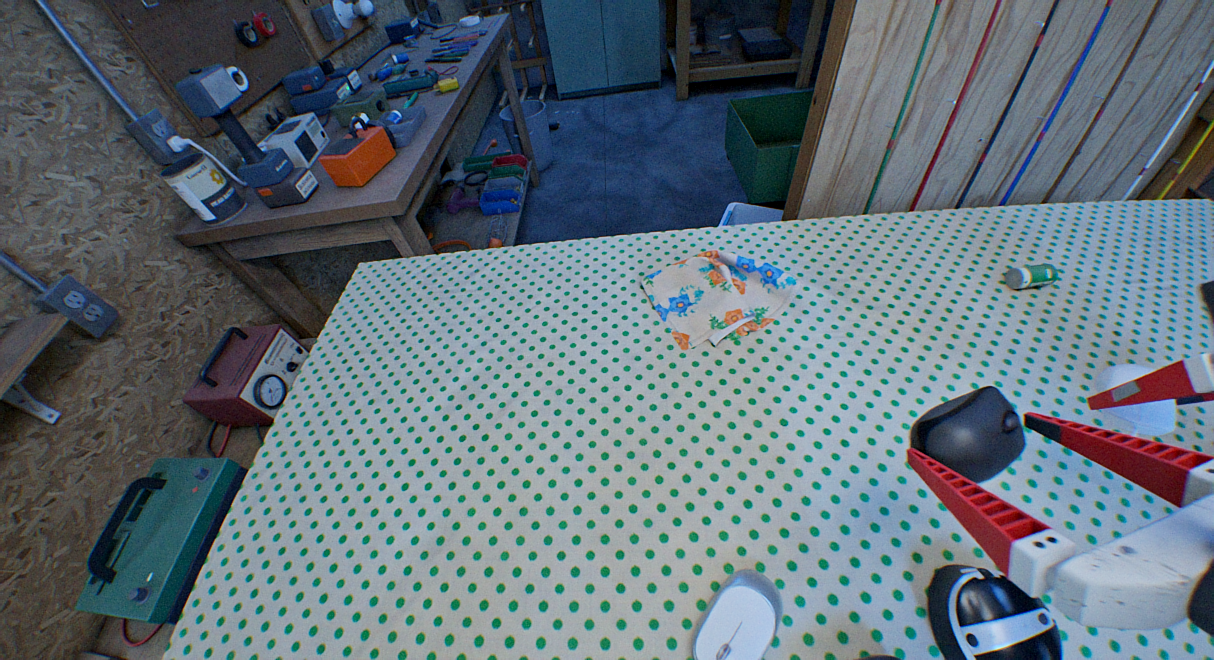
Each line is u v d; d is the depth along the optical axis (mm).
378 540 468
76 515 680
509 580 426
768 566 404
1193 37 680
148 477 621
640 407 537
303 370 655
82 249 725
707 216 2124
